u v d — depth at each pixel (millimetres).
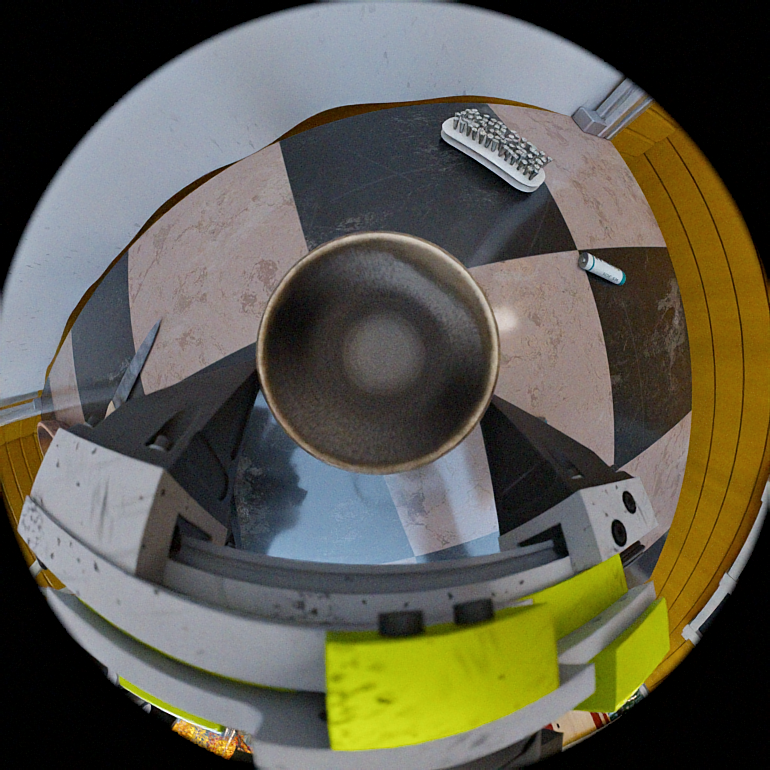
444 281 89
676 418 168
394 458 92
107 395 182
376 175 148
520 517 68
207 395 60
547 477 62
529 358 166
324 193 151
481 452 177
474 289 76
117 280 161
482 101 244
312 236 157
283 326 91
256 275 162
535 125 127
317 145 142
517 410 94
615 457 176
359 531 190
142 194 115
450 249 156
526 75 77
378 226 155
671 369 160
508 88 104
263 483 187
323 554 196
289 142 141
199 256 159
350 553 195
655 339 157
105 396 183
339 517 189
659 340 157
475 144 124
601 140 119
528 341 164
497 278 158
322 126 138
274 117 114
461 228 153
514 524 70
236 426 71
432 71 90
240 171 146
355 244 78
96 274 151
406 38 51
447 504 185
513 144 114
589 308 158
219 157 130
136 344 172
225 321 168
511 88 103
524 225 150
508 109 125
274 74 68
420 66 84
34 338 108
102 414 187
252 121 105
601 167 129
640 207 133
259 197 151
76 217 63
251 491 188
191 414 52
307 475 184
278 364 92
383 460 91
